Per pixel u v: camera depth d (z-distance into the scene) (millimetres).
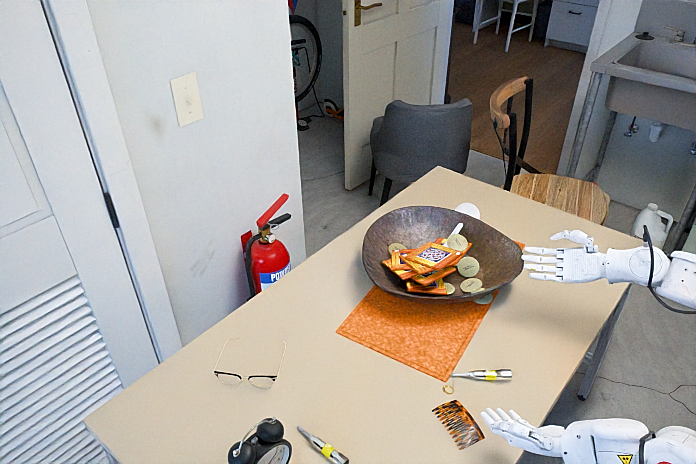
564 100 4214
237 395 1184
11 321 1160
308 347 1292
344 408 1155
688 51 2391
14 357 1197
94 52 1048
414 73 3209
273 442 959
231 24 1289
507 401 1164
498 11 5461
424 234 1575
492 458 1060
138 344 1442
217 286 1601
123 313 1363
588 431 824
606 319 1358
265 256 1531
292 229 1778
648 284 1096
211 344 1303
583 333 1318
